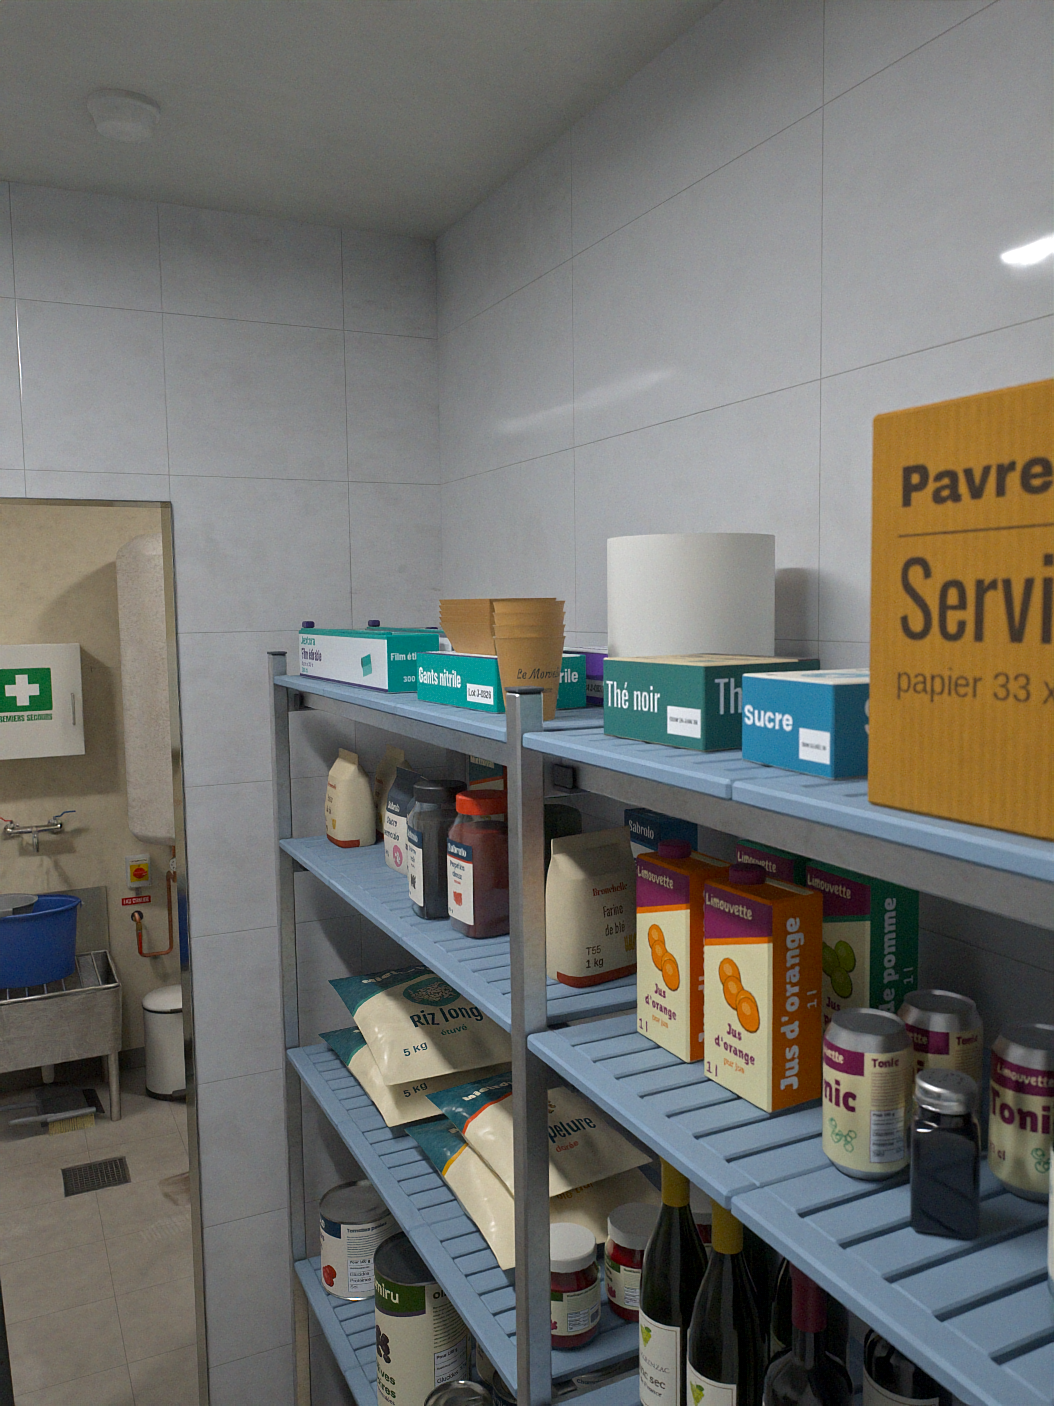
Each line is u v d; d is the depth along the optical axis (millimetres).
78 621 4281
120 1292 3018
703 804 912
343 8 1405
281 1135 2303
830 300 1254
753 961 956
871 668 686
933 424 634
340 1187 2170
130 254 2052
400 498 2314
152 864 4468
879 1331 686
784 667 988
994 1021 1097
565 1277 1282
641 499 1635
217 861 2204
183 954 2247
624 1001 1232
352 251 2232
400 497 2314
